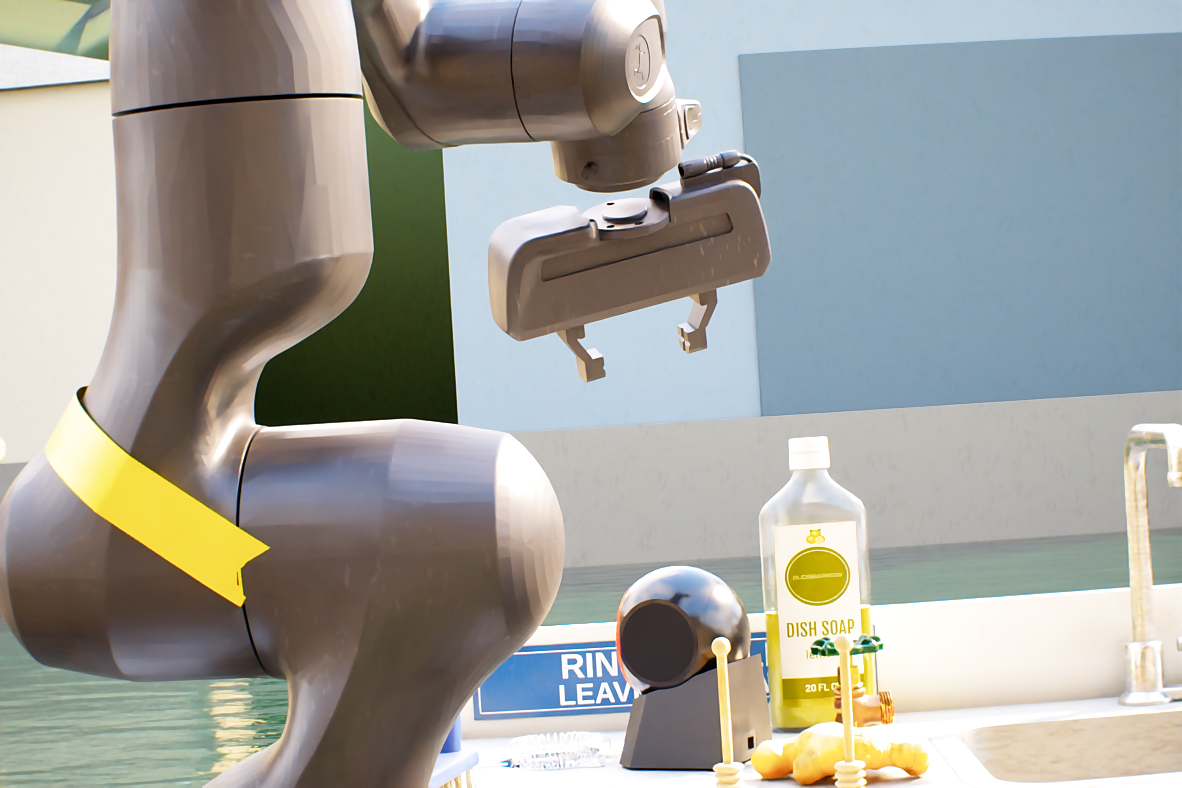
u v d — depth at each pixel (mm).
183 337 903
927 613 1840
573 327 1516
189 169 897
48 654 945
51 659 948
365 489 910
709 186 1523
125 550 914
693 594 1626
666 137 1469
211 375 915
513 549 911
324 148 914
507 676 1849
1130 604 1835
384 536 903
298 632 911
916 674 1840
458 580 906
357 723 908
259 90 896
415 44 1360
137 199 912
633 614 1635
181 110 895
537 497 930
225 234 898
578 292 1506
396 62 1346
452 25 1367
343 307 946
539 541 923
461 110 1372
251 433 946
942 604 1840
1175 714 1722
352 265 930
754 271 1553
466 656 921
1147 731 1722
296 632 911
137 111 925
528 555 917
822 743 1506
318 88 911
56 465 931
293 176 904
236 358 922
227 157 895
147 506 910
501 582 909
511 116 1366
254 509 913
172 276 904
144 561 913
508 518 912
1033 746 1724
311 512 909
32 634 936
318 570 905
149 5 900
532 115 1361
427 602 906
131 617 919
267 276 901
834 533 1763
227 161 895
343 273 927
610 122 1364
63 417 947
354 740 909
